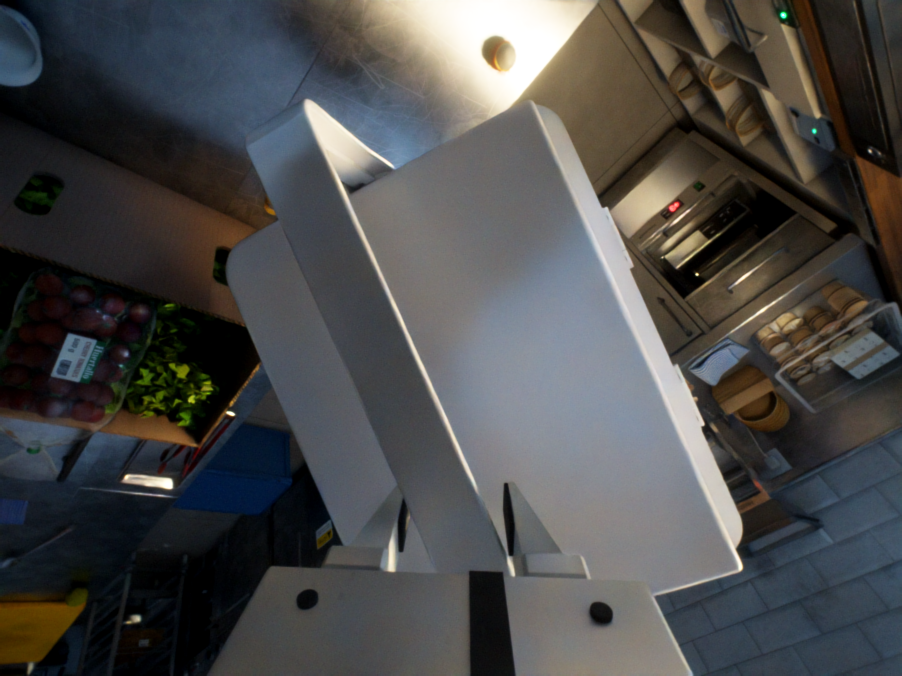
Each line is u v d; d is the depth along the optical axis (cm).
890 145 78.9
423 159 29.1
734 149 162.4
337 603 13.1
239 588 284.8
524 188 28.0
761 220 171.7
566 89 165.6
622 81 168.6
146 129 62.6
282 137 19.3
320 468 32.0
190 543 338.7
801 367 142.9
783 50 84.1
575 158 30.4
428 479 19.4
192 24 55.9
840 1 61.7
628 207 183.1
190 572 366.9
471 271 29.0
